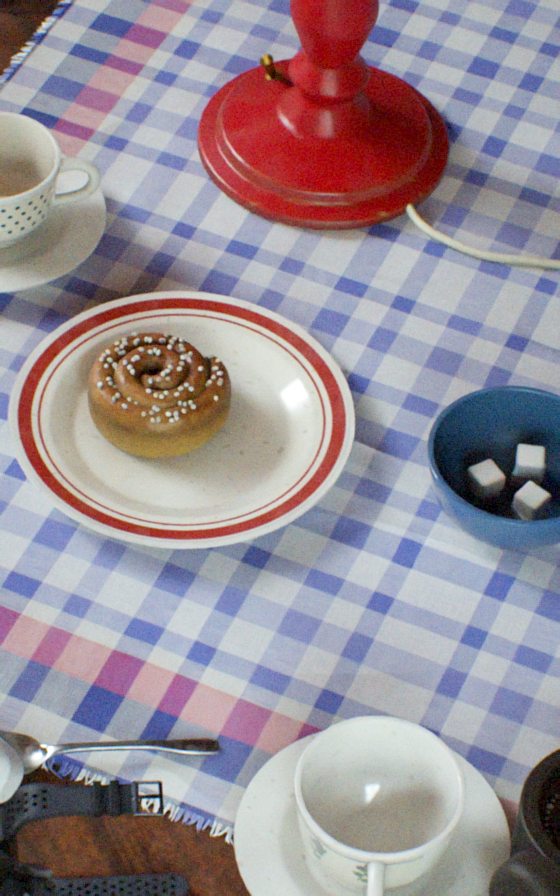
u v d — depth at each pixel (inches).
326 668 52.63
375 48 66.62
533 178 63.40
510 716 52.01
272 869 48.55
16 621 53.07
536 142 64.36
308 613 53.60
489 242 61.71
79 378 57.39
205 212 61.94
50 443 55.75
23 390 56.67
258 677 52.39
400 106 63.43
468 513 53.32
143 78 65.31
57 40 66.21
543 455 55.26
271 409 57.22
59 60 65.65
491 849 49.04
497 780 50.91
